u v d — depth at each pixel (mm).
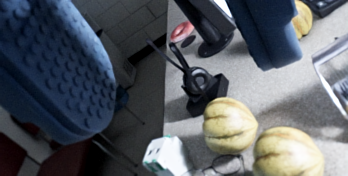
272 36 73
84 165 1848
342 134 471
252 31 72
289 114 569
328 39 667
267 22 70
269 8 69
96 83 103
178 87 886
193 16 912
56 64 88
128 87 3486
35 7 89
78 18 110
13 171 1886
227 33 682
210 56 917
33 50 80
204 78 711
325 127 500
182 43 1103
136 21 3837
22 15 82
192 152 641
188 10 906
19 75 75
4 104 79
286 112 578
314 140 493
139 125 2763
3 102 79
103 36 3523
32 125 2278
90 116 93
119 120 3049
